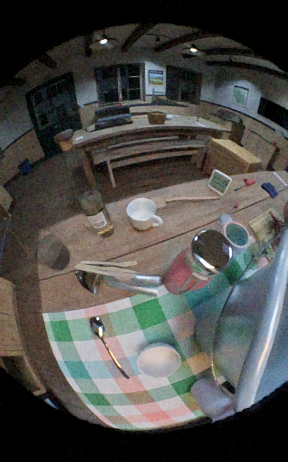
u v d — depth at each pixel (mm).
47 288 287
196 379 148
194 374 160
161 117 1071
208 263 118
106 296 294
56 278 309
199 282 146
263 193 525
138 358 158
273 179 636
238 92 1578
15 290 809
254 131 2058
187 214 435
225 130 1303
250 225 404
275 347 88
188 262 140
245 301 109
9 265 968
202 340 171
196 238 134
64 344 193
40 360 409
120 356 200
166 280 266
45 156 2489
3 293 561
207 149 2416
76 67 808
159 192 493
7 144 1353
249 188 536
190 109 2887
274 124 1352
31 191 1782
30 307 757
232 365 58
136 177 1744
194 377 153
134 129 1051
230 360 66
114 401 91
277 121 1189
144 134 1205
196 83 2141
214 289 296
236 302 129
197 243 130
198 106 2808
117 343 222
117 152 1324
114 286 291
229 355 73
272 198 509
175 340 228
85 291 297
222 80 1640
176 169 1862
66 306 266
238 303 122
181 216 430
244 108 1850
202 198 461
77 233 396
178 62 1305
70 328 228
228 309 138
